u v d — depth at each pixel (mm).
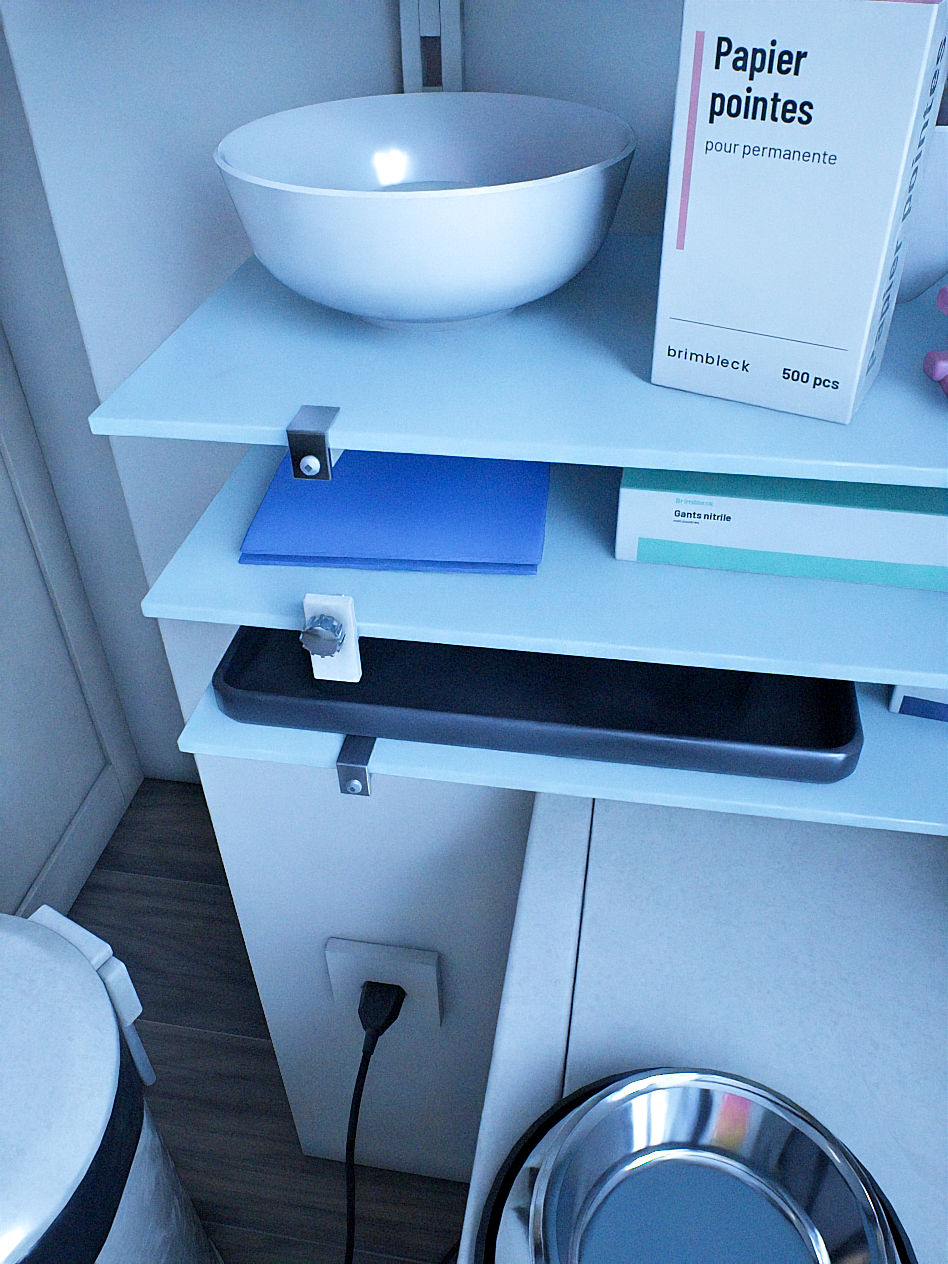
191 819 1441
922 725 386
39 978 671
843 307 272
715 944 521
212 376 327
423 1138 996
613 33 394
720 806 361
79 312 509
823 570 348
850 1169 386
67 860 1307
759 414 296
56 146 459
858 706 371
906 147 244
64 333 1074
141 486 569
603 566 361
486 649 422
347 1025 888
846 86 243
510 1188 422
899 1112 451
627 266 397
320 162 387
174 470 558
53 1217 575
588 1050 478
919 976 503
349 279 311
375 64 416
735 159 265
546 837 579
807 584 350
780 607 340
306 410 301
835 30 237
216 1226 1017
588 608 342
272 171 370
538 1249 368
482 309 324
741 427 290
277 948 832
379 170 400
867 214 256
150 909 1322
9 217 1005
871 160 249
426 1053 894
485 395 311
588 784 367
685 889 549
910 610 337
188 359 338
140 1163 692
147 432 306
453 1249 980
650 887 550
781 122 254
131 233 479
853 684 379
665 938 525
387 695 401
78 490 1200
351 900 773
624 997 499
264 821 733
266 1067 1149
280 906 794
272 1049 1166
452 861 724
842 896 542
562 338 343
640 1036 483
